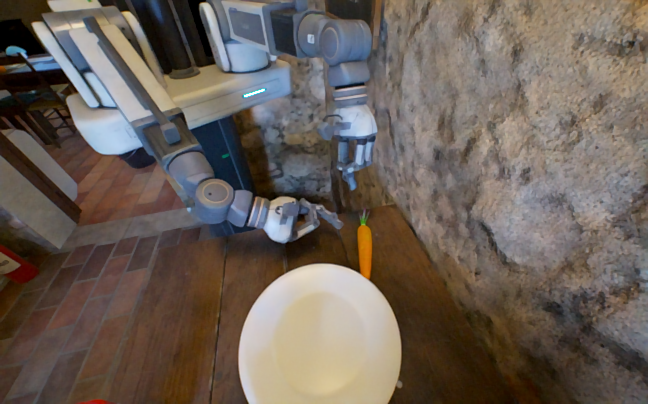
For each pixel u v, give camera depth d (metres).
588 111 0.222
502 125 0.314
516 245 0.325
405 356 0.399
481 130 0.351
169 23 0.661
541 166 0.267
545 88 0.251
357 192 1.086
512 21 0.272
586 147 0.227
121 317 1.317
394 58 0.553
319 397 0.360
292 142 1.509
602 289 0.236
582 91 0.224
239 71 0.743
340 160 0.505
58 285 1.477
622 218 0.215
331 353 0.402
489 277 0.379
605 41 0.204
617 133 0.206
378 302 0.442
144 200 2.016
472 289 0.421
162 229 1.771
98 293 1.427
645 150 0.191
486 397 0.357
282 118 1.399
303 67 1.250
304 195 1.823
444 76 0.399
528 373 0.336
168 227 1.783
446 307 0.453
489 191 0.350
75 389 1.091
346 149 0.492
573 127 0.235
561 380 0.291
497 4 0.286
